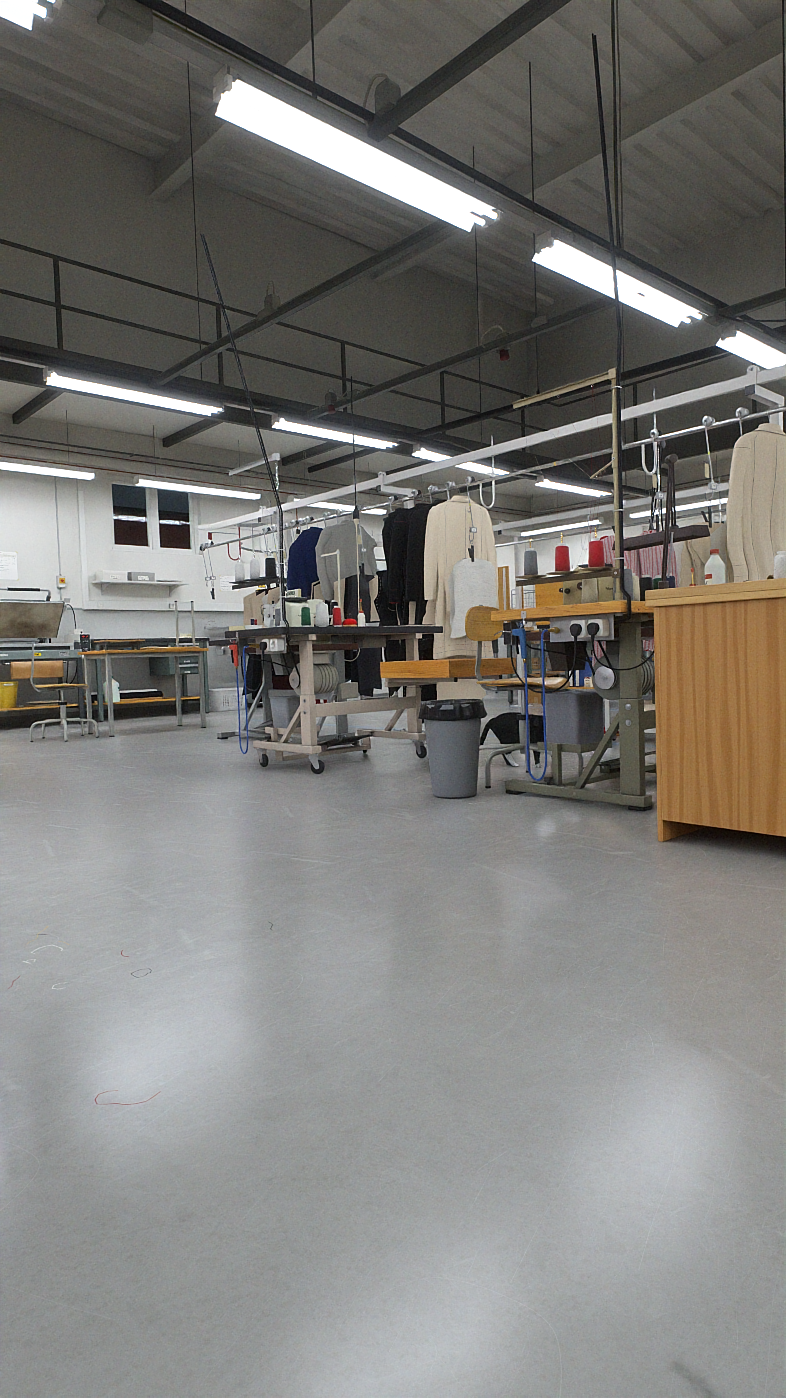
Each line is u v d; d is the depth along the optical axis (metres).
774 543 4.056
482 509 5.681
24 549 8.936
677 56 8.339
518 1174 0.963
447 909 1.970
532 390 14.621
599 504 13.732
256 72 3.315
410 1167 0.984
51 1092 1.185
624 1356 0.711
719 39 8.127
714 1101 1.103
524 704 3.864
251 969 1.630
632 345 13.119
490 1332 0.741
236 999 1.488
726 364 12.013
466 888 2.141
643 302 5.482
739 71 8.160
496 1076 1.188
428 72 8.447
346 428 8.485
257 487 10.873
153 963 1.681
